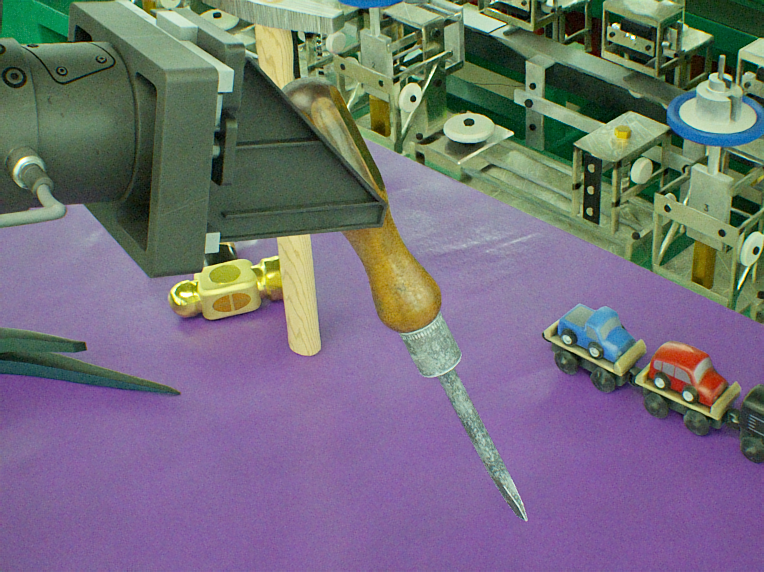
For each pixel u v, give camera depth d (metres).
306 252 0.932
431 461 0.886
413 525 0.839
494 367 0.962
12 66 0.435
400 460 0.888
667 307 1.008
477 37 1.666
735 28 1.496
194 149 0.443
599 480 0.863
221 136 0.459
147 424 0.928
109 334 1.013
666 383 0.887
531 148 1.512
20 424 0.933
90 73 0.449
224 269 1.024
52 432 0.925
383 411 0.929
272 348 0.991
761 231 1.247
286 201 0.507
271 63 0.850
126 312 1.035
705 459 0.873
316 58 1.597
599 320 0.917
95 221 1.144
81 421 0.933
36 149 0.435
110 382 0.956
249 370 0.971
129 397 0.952
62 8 1.903
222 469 0.888
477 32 1.657
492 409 0.925
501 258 1.071
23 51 0.442
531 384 0.944
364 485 0.870
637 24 1.376
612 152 1.277
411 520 0.843
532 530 0.830
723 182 1.196
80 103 0.444
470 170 1.433
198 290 1.009
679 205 1.223
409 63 1.561
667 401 0.901
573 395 0.933
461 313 1.015
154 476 0.885
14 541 0.839
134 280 1.070
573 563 0.806
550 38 1.532
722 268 1.301
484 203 1.137
